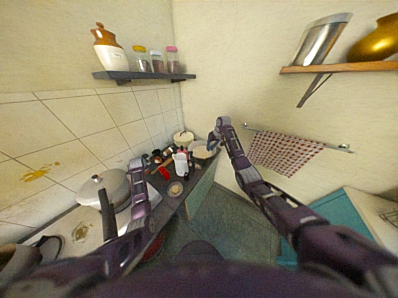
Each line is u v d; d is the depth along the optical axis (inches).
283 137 24.62
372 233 17.20
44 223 20.63
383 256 4.22
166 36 27.71
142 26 22.64
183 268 2.59
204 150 39.21
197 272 2.51
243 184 14.06
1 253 12.59
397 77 14.48
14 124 14.44
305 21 16.36
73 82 17.53
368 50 11.97
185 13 25.18
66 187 21.48
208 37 25.01
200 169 32.74
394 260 3.99
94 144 22.83
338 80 17.44
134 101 26.61
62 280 5.03
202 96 34.76
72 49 16.30
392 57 13.98
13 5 11.97
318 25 12.70
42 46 14.23
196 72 31.52
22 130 15.10
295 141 23.72
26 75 14.02
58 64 15.74
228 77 27.06
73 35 15.93
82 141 21.00
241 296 2.23
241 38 21.70
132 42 22.19
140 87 26.62
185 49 29.79
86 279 4.27
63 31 15.13
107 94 21.65
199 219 46.98
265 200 9.75
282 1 16.62
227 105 31.27
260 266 2.62
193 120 43.56
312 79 19.03
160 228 19.89
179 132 44.95
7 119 13.91
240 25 20.79
